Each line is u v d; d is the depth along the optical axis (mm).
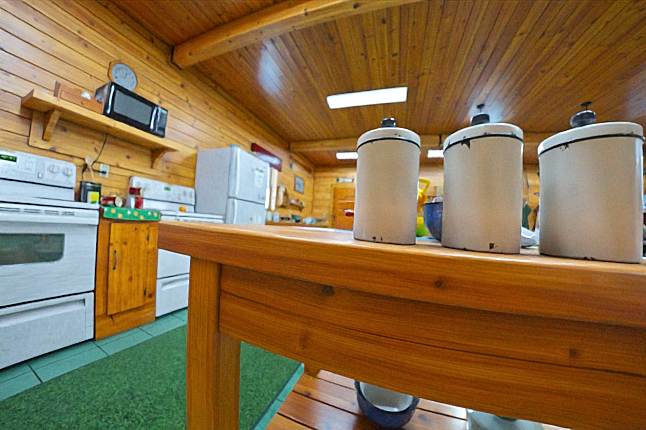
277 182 4784
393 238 300
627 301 165
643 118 2527
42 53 1308
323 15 1659
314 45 2199
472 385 254
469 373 256
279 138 4766
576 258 234
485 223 260
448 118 3382
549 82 2240
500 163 256
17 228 936
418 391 276
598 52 1736
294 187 5631
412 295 235
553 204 264
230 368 437
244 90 3090
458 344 263
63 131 1456
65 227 1134
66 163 1448
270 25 1778
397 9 1720
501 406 240
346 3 1542
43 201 1036
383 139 309
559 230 254
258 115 3851
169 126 2373
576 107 2570
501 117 3132
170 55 2254
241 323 383
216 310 398
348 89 2917
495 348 248
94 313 1296
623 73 1900
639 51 1653
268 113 3756
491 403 244
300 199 6049
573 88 2249
